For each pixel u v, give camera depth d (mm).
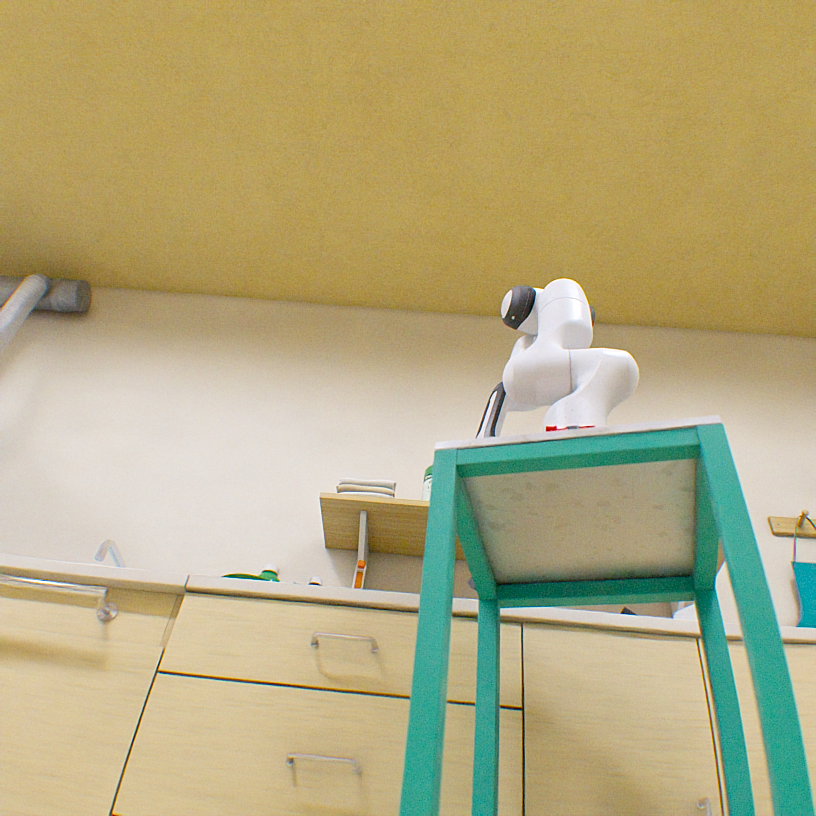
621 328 2834
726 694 1076
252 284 2885
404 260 2736
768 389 2595
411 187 2525
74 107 2428
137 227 2750
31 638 1310
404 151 2437
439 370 2641
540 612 1360
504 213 2562
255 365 2642
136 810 1104
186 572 2016
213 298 2928
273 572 1759
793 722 685
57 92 2392
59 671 1267
